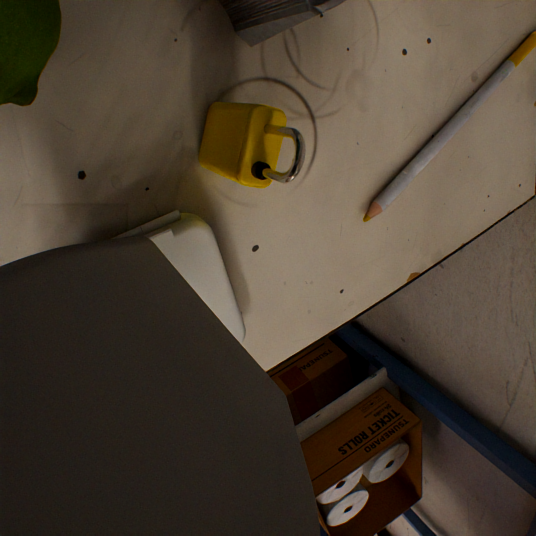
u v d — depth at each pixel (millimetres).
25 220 158
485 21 225
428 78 222
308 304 247
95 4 137
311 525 74
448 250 291
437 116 237
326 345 921
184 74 164
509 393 528
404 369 739
